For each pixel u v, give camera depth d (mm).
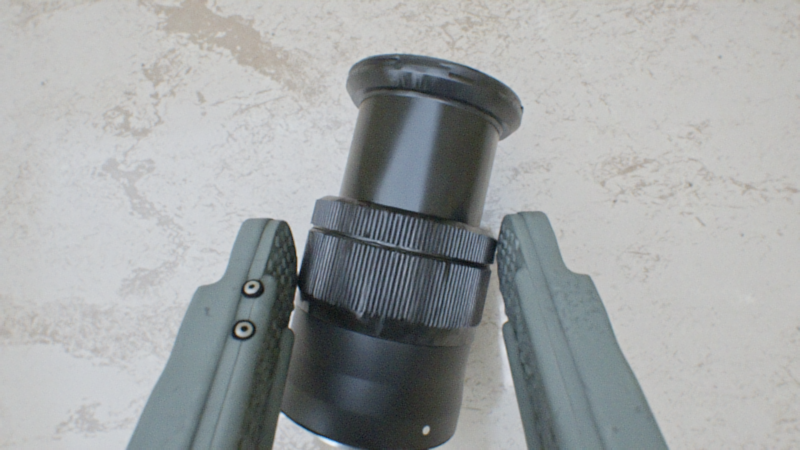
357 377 110
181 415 73
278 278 111
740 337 163
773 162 166
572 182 170
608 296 166
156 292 176
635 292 166
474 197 127
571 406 75
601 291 167
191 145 179
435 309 112
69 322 177
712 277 165
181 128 180
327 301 114
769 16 170
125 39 184
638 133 170
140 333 175
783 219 165
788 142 167
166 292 176
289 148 177
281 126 178
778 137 167
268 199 176
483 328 168
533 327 89
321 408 110
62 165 182
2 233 181
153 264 177
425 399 114
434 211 119
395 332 110
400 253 111
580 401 76
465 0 177
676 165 168
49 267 179
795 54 169
